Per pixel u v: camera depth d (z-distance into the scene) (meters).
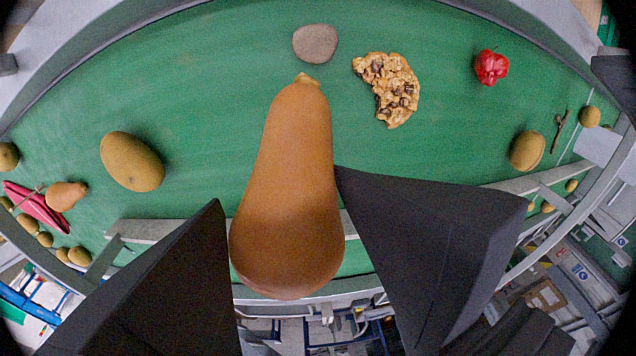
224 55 0.138
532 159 0.178
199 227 0.059
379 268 0.064
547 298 1.086
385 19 0.128
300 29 0.119
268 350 1.330
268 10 0.119
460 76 0.158
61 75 0.100
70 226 0.273
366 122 0.190
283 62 0.149
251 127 0.184
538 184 0.238
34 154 0.138
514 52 0.132
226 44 0.132
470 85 0.164
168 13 0.108
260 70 0.151
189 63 0.136
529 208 0.347
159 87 0.143
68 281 0.096
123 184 0.144
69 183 0.176
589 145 0.190
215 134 0.183
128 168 0.140
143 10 0.085
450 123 0.195
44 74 0.070
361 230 0.074
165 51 0.124
